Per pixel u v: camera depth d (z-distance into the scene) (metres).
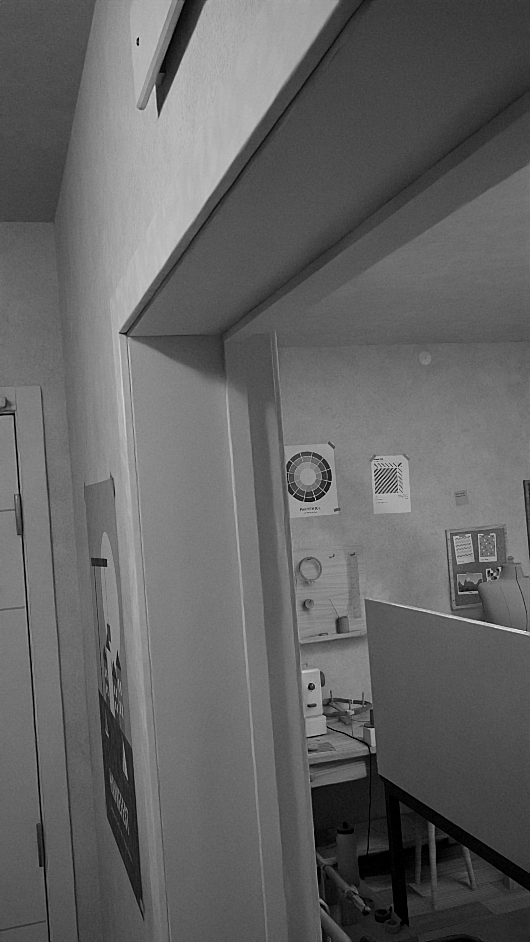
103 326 1.405
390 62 0.460
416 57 0.457
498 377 4.756
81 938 2.150
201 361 1.195
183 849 1.156
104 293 1.368
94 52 1.303
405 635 2.878
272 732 1.186
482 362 4.733
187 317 1.074
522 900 3.831
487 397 4.731
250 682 1.181
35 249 2.199
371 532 4.499
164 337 1.182
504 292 3.484
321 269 0.838
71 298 1.896
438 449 4.631
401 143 0.572
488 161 0.583
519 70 0.481
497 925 3.184
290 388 4.411
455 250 2.783
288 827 1.199
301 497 4.398
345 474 4.473
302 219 0.717
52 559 2.174
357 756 3.729
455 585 4.611
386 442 4.547
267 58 0.512
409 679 2.871
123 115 1.088
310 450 4.424
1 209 2.091
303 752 1.216
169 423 1.179
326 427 4.456
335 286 0.967
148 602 1.159
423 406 4.619
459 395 4.683
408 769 2.920
